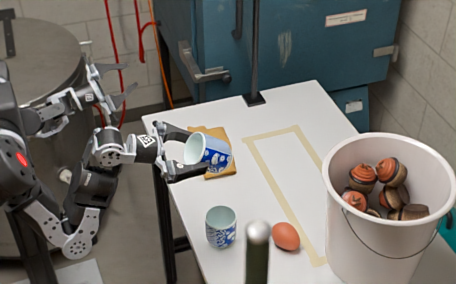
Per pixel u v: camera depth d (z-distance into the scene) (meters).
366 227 1.209
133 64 2.883
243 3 1.880
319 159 1.692
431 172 1.334
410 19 2.214
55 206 1.160
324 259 1.427
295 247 1.417
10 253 2.262
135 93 2.991
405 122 2.400
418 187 1.384
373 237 1.221
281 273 1.396
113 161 1.168
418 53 2.212
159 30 2.637
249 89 2.104
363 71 2.230
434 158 1.315
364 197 1.338
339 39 2.097
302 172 1.652
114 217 2.597
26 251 1.431
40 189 1.153
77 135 2.131
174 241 2.213
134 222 2.575
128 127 3.058
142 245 2.481
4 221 2.147
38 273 1.479
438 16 2.052
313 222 1.515
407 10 2.220
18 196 1.132
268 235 0.561
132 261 2.419
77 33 2.688
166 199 2.026
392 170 1.342
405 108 2.378
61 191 2.172
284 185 1.614
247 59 2.020
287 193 1.591
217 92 2.066
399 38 2.311
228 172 1.646
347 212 1.205
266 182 1.622
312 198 1.578
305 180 1.629
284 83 2.140
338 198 1.210
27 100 1.895
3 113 1.151
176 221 2.580
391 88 2.447
